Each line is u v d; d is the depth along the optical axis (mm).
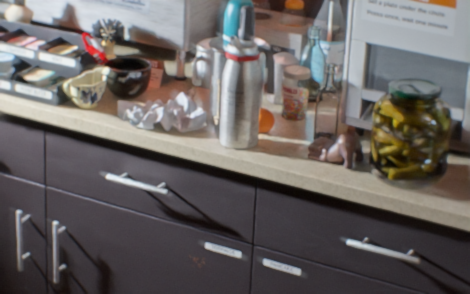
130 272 2863
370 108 2668
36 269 3003
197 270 2767
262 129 2711
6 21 3039
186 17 2936
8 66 2913
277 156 2611
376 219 2508
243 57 2565
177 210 2742
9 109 2853
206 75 2961
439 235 2451
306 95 2793
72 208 2887
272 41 2985
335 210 2548
